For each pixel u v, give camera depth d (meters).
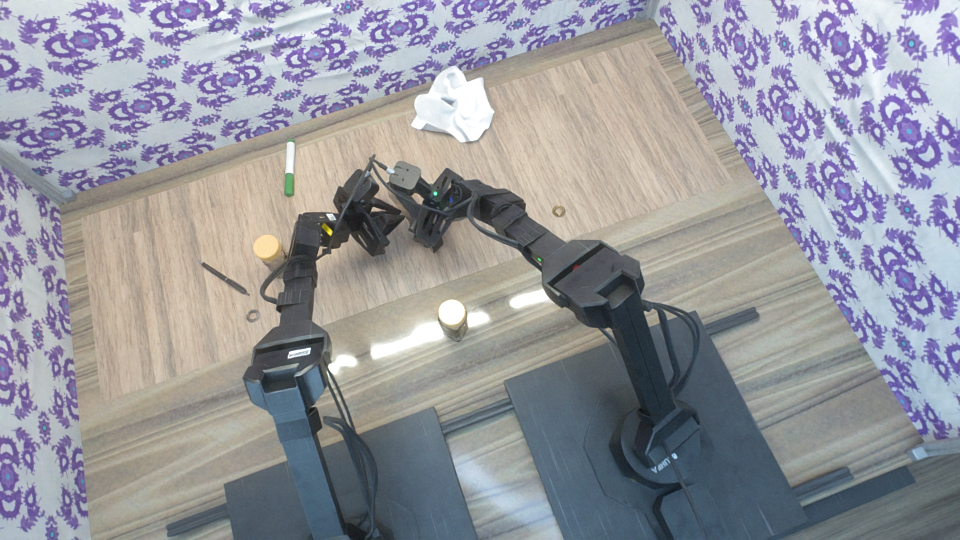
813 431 1.024
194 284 1.177
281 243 1.204
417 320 1.130
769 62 1.066
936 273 0.876
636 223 1.190
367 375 1.093
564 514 0.966
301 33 1.105
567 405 1.032
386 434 1.026
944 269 0.860
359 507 0.974
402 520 0.964
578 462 0.995
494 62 1.361
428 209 0.962
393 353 1.107
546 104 1.309
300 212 1.229
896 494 1.805
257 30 1.066
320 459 0.761
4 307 0.990
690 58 1.301
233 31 1.051
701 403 1.024
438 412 1.062
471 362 1.095
